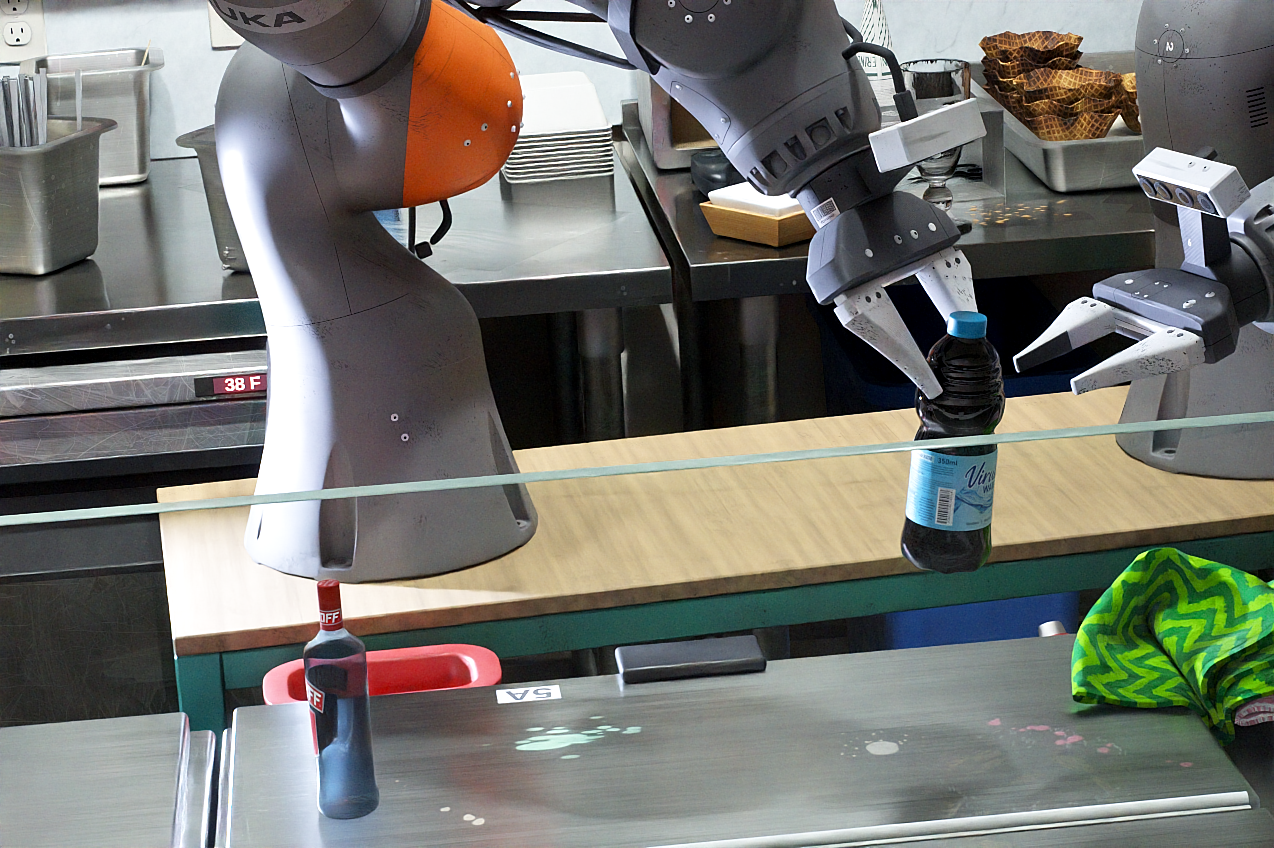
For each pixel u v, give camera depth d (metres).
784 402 4.140
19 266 3.366
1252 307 2.019
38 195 3.328
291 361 2.453
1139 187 3.499
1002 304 3.888
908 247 1.968
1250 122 2.494
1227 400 2.569
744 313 3.319
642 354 4.101
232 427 3.215
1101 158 3.466
